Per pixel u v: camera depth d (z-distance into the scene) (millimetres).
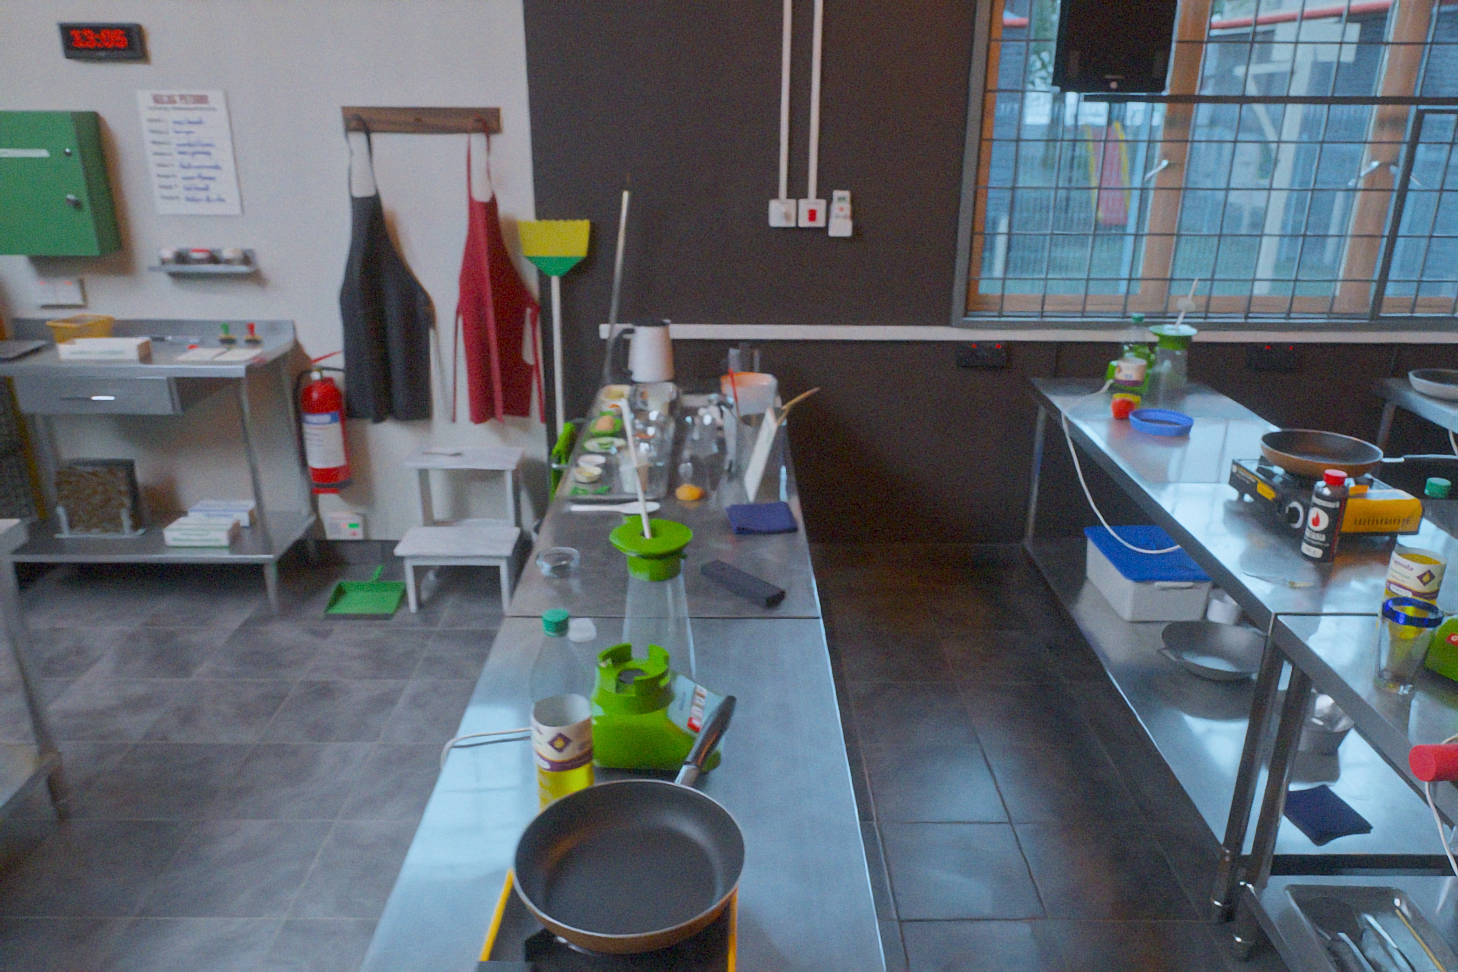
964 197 3654
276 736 3081
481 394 3819
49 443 3966
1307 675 2053
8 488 3885
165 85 3563
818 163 3659
